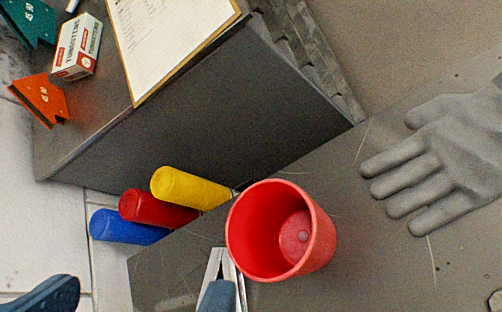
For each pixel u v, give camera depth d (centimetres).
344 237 47.2
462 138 41.9
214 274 53.6
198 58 62.6
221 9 60.6
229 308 15.3
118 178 87.6
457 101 43.6
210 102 74.8
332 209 49.0
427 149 44.0
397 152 45.5
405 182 44.4
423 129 44.7
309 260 39.7
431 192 42.5
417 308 41.0
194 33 62.5
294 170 53.4
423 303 40.8
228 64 67.8
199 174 96.3
